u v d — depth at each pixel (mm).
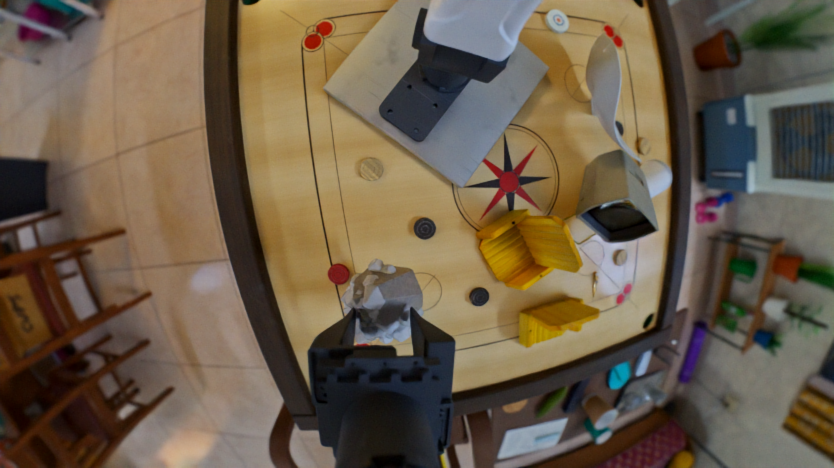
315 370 149
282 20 283
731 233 1177
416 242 349
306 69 299
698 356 1315
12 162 511
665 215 392
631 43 336
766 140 733
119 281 906
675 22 999
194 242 934
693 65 1051
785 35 526
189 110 848
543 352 404
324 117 312
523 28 317
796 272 668
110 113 782
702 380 1328
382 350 155
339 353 152
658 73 349
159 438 1075
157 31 757
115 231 822
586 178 334
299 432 1139
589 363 401
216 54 263
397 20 285
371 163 319
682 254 391
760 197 973
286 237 330
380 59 292
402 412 121
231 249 305
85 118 756
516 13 108
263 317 324
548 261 335
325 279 344
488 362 393
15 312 334
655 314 430
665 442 1132
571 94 339
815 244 632
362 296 213
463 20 124
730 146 896
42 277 453
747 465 720
